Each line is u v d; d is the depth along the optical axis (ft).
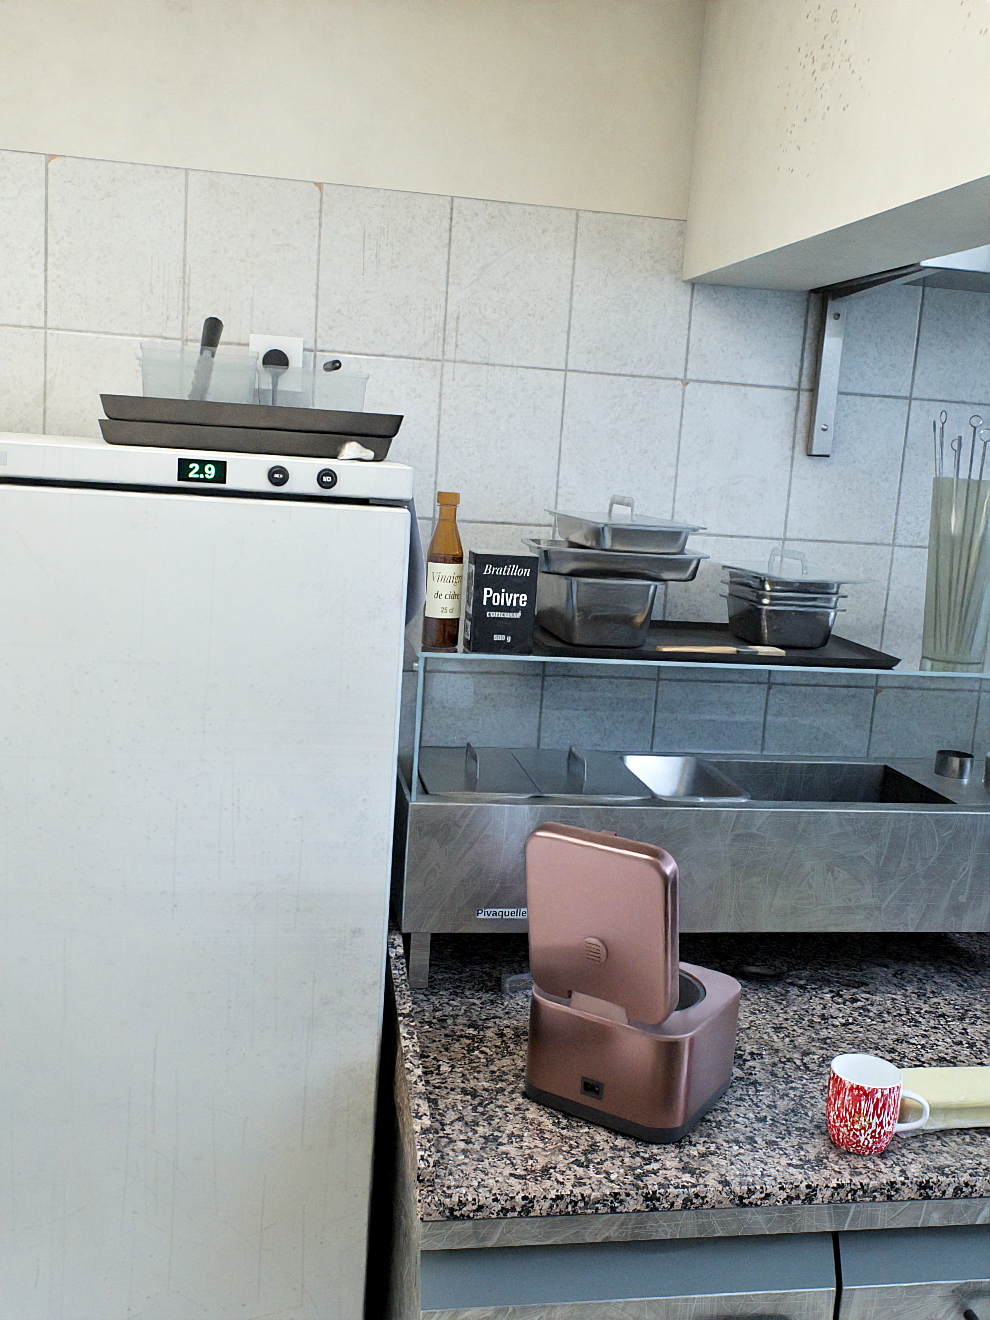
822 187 5.141
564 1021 5.149
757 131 5.857
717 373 6.982
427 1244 4.613
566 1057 5.163
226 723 4.980
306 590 4.943
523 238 6.676
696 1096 5.122
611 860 4.754
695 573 6.148
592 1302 4.790
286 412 5.233
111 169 6.276
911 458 7.263
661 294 6.852
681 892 6.145
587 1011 5.089
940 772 7.062
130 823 4.984
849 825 6.237
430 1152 4.654
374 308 6.608
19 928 4.982
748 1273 4.922
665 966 4.794
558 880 4.918
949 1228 5.113
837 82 5.038
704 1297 4.867
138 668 4.885
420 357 6.692
